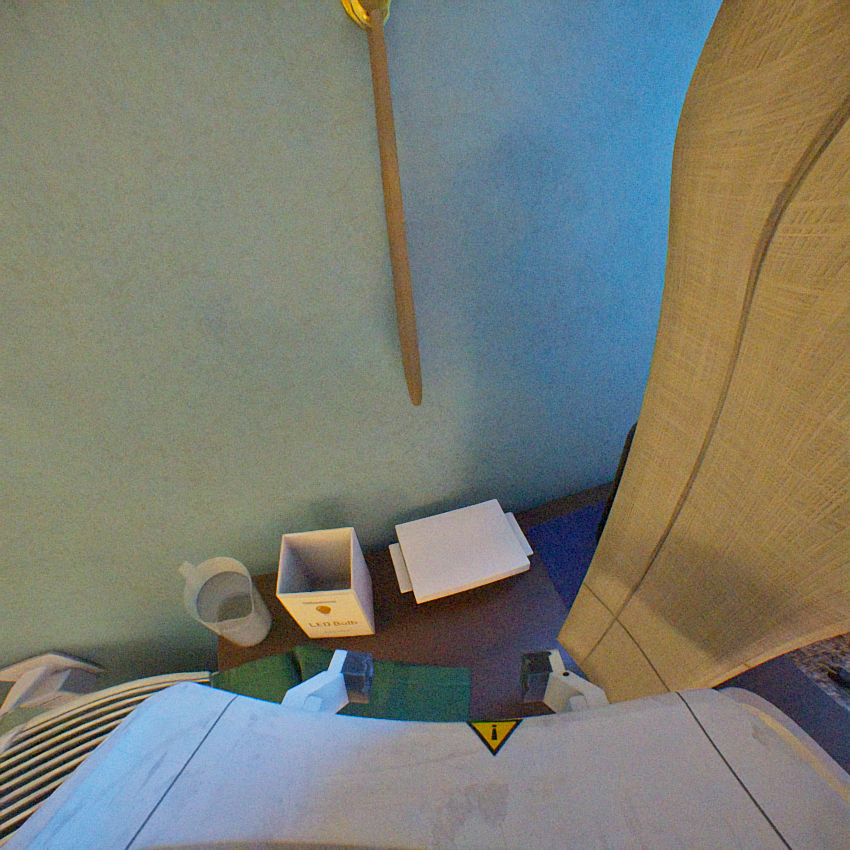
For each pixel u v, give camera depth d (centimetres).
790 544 9.7
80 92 17.2
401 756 8.4
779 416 9.4
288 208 24.9
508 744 8.6
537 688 13.0
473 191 27.6
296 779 7.4
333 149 23.2
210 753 7.9
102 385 27.2
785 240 7.8
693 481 14.0
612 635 22.1
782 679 26.9
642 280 36.0
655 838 6.4
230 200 23.1
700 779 7.2
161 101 18.0
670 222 10.9
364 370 34.3
